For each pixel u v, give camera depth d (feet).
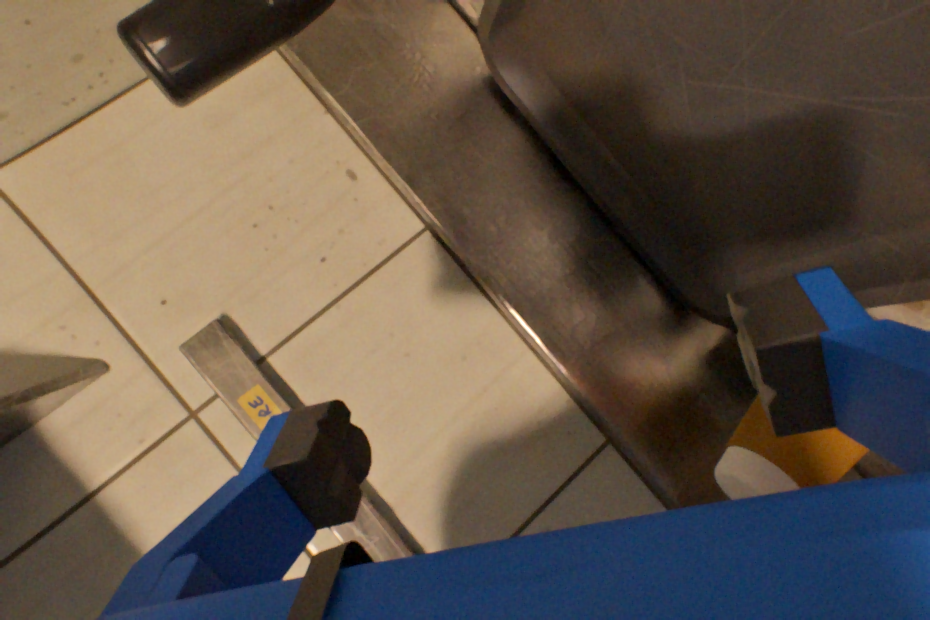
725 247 1.309
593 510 1.436
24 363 1.303
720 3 0.942
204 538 0.338
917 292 0.942
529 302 1.437
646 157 1.315
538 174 1.494
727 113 1.068
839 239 1.061
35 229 1.349
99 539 1.271
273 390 1.328
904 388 0.250
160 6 0.831
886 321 0.267
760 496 0.197
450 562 0.220
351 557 0.262
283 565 0.374
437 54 1.504
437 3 1.526
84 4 1.172
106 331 1.337
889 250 0.985
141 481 1.299
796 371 0.290
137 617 0.264
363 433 0.422
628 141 1.327
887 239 0.985
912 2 0.762
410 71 1.486
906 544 0.166
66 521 1.268
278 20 0.885
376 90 1.464
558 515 1.421
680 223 1.375
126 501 1.289
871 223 0.992
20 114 1.281
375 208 1.474
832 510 0.181
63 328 1.325
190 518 0.349
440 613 0.203
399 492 1.375
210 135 1.441
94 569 1.262
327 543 1.335
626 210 1.442
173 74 0.841
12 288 1.323
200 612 0.250
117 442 1.305
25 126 1.315
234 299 1.388
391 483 1.375
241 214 1.422
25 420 1.221
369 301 1.435
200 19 0.841
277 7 0.878
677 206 1.343
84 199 1.375
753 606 0.167
